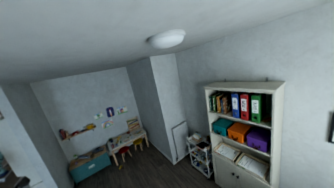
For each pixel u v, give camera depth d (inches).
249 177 60.20
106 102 133.46
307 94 44.69
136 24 22.79
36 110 94.15
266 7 28.49
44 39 21.11
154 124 121.07
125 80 143.19
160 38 32.03
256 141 53.32
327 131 43.43
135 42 36.39
